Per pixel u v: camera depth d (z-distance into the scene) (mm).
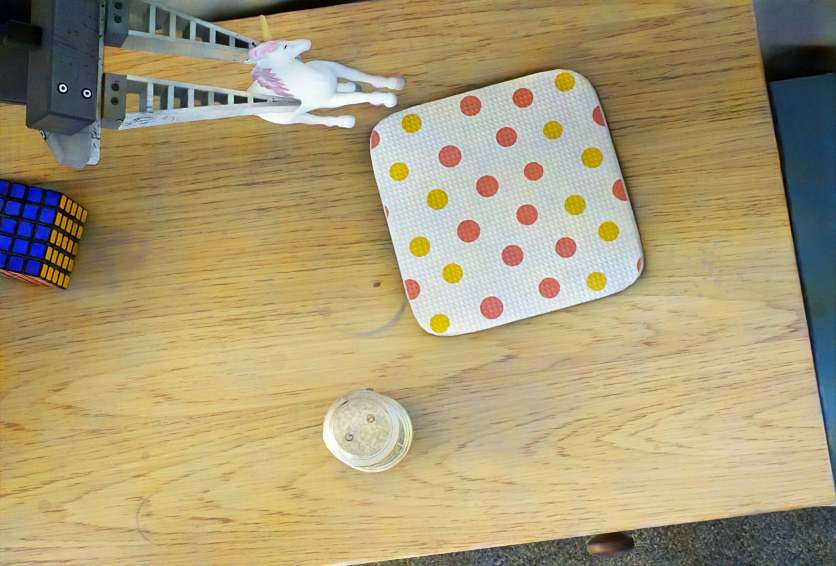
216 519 1075
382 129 1097
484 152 1090
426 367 1085
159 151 1121
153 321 1101
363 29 1128
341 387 1086
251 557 1070
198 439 1085
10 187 1056
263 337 1095
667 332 1079
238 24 1134
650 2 1119
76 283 1109
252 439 1083
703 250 1087
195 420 1088
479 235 1080
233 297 1100
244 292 1101
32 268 1044
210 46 831
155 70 1132
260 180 1113
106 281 1108
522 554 1825
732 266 1084
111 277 1108
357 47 1126
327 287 1098
